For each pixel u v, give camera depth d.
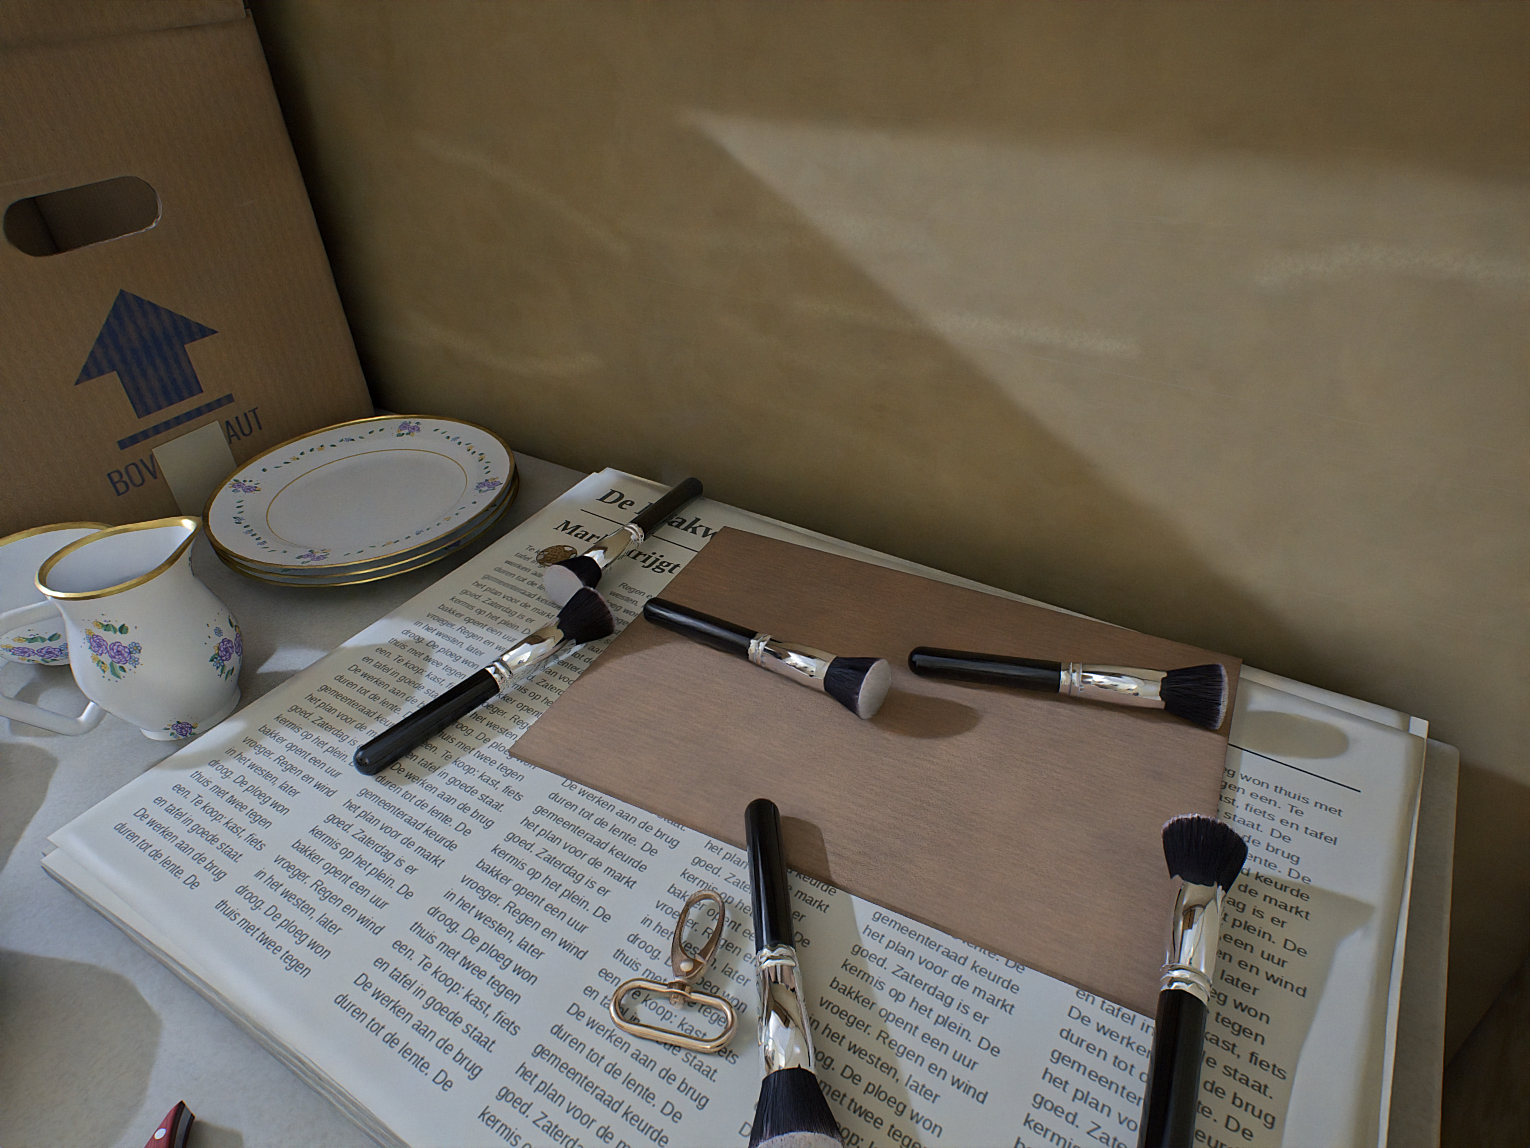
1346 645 0.492
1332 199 0.399
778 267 0.555
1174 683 0.439
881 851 0.397
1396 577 0.462
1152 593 0.535
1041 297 0.482
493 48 0.584
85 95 0.565
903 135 0.478
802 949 0.367
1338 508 0.460
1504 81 0.354
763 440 0.630
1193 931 0.341
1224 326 0.445
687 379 0.638
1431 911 0.405
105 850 0.419
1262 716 0.457
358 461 0.708
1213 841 0.362
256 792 0.442
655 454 0.692
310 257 0.709
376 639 0.528
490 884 0.396
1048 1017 0.343
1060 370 0.497
